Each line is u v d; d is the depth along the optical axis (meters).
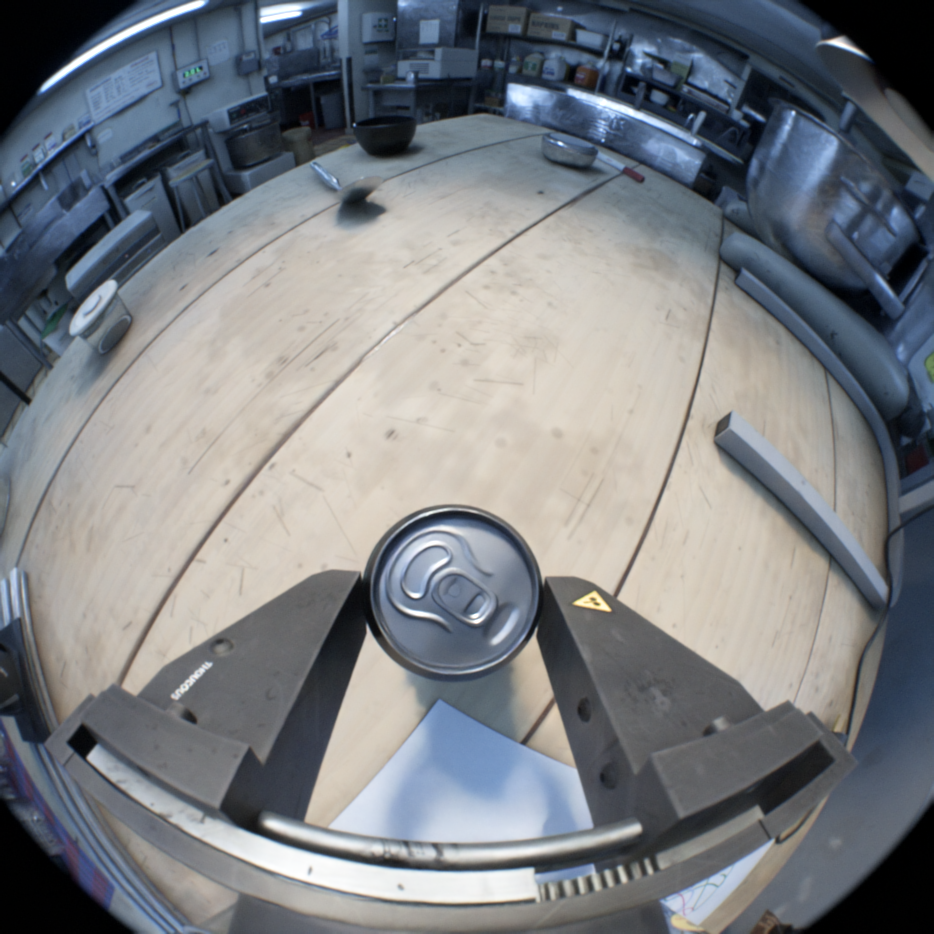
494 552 0.097
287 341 0.245
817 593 0.195
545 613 0.101
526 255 0.309
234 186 1.755
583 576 0.195
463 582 0.093
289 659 0.060
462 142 0.472
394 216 0.327
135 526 0.176
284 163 1.774
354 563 0.188
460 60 1.096
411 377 0.238
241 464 0.204
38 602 0.125
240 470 0.202
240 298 0.265
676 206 0.453
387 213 0.330
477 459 0.218
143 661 0.141
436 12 1.049
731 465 0.235
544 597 0.104
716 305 0.324
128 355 0.234
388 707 0.158
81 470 0.184
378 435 0.219
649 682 0.057
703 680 0.054
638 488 0.220
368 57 1.742
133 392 0.218
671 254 0.357
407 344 0.250
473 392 0.237
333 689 0.070
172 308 0.260
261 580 0.178
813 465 0.249
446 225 0.323
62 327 1.083
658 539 0.207
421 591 0.091
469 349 0.252
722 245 0.379
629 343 0.273
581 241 0.335
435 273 0.286
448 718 0.157
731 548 0.208
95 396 0.213
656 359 0.269
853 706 0.138
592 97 0.637
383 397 0.231
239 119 1.219
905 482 0.295
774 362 0.300
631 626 0.077
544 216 0.354
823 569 0.205
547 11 1.038
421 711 0.159
